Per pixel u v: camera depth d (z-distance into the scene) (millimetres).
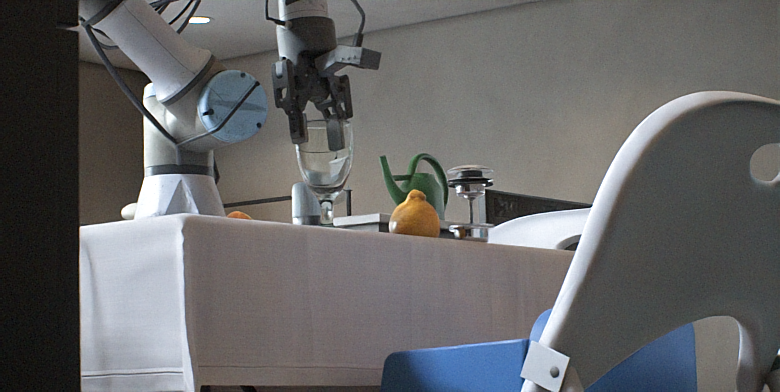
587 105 8429
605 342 1953
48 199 1033
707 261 1998
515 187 8629
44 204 1030
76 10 1066
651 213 1925
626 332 1964
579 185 8419
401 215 2545
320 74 2401
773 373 2248
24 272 1014
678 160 1929
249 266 2129
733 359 6505
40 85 1036
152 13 2315
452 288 2407
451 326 2396
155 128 2434
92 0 2277
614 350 1964
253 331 2122
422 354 2127
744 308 2073
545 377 1917
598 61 8413
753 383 2223
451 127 8881
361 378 2251
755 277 2080
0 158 1008
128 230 2111
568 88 8499
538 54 8615
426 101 8985
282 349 2154
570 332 1915
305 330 2186
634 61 8298
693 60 8116
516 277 2516
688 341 2235
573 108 8473
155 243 2081
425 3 8633
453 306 2404
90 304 2146
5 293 1001
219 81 2321
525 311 2524
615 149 8320
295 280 2185
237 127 2326
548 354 1917
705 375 6335
